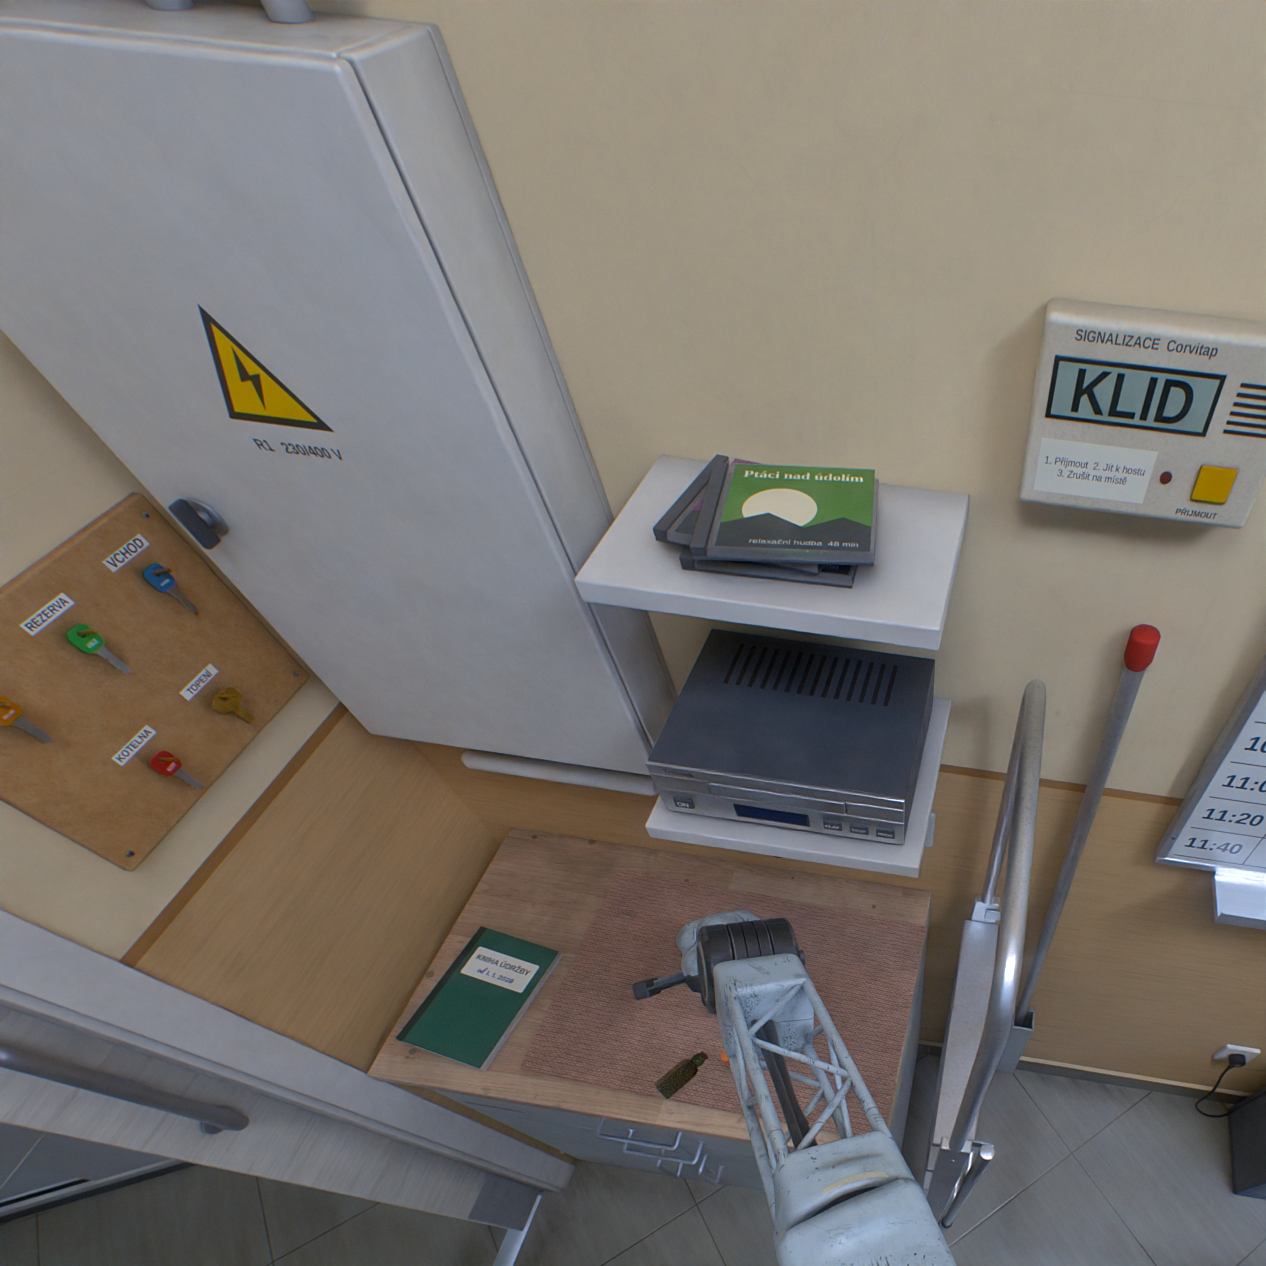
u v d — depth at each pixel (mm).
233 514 633
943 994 1594
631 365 575
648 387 587
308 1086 969
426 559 643
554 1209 1708
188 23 401
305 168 413
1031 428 539
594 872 1201
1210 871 1044
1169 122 417
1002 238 473
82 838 681
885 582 550
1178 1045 1640
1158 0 380
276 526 637
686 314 538
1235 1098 1872
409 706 829
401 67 409
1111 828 993
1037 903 1196
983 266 487
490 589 661
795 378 565
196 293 480
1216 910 978
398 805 1063
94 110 405
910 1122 1854
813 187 466
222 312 488
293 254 452
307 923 943
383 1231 1667
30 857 654
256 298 477
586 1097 1003
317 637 753
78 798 673
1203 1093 1876
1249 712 752
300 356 506
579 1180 1745
